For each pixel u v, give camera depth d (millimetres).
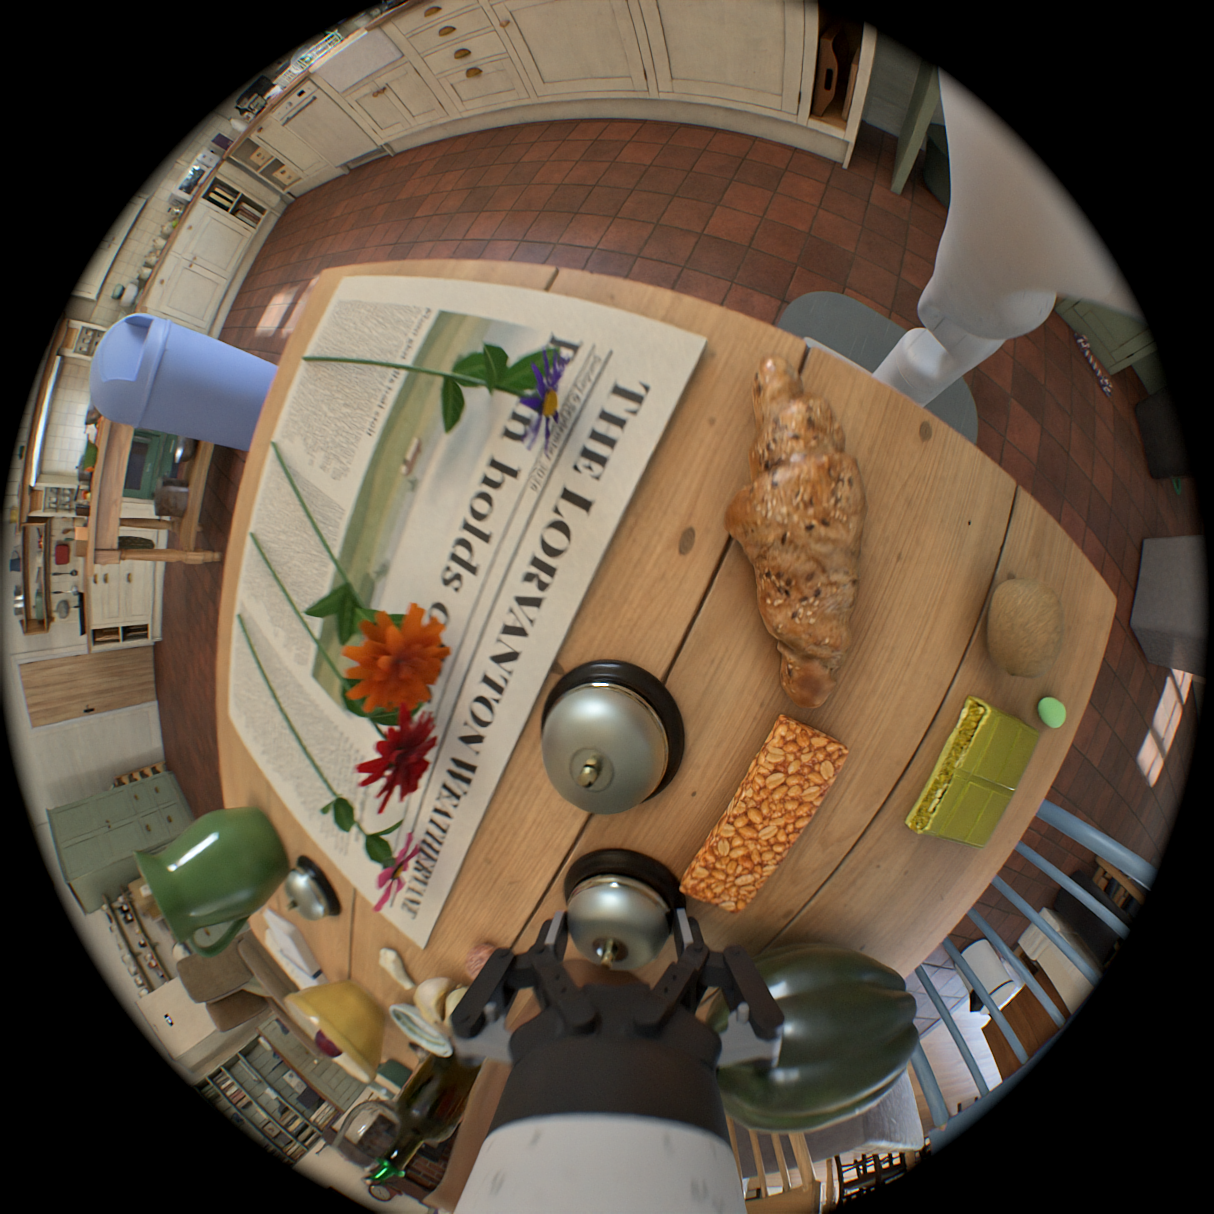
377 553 229
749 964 121
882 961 157
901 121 438
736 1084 94
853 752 164
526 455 195
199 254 1077
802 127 583
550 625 197
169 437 1660
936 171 451
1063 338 473
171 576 1967
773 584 141
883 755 160
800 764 159
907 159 451
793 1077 83
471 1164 58
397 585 225
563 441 188
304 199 1399
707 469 177
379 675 171
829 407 130
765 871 165
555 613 196
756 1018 88
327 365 241
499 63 554
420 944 255
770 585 143
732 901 171
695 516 180
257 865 265
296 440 254
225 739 345
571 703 170
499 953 138
